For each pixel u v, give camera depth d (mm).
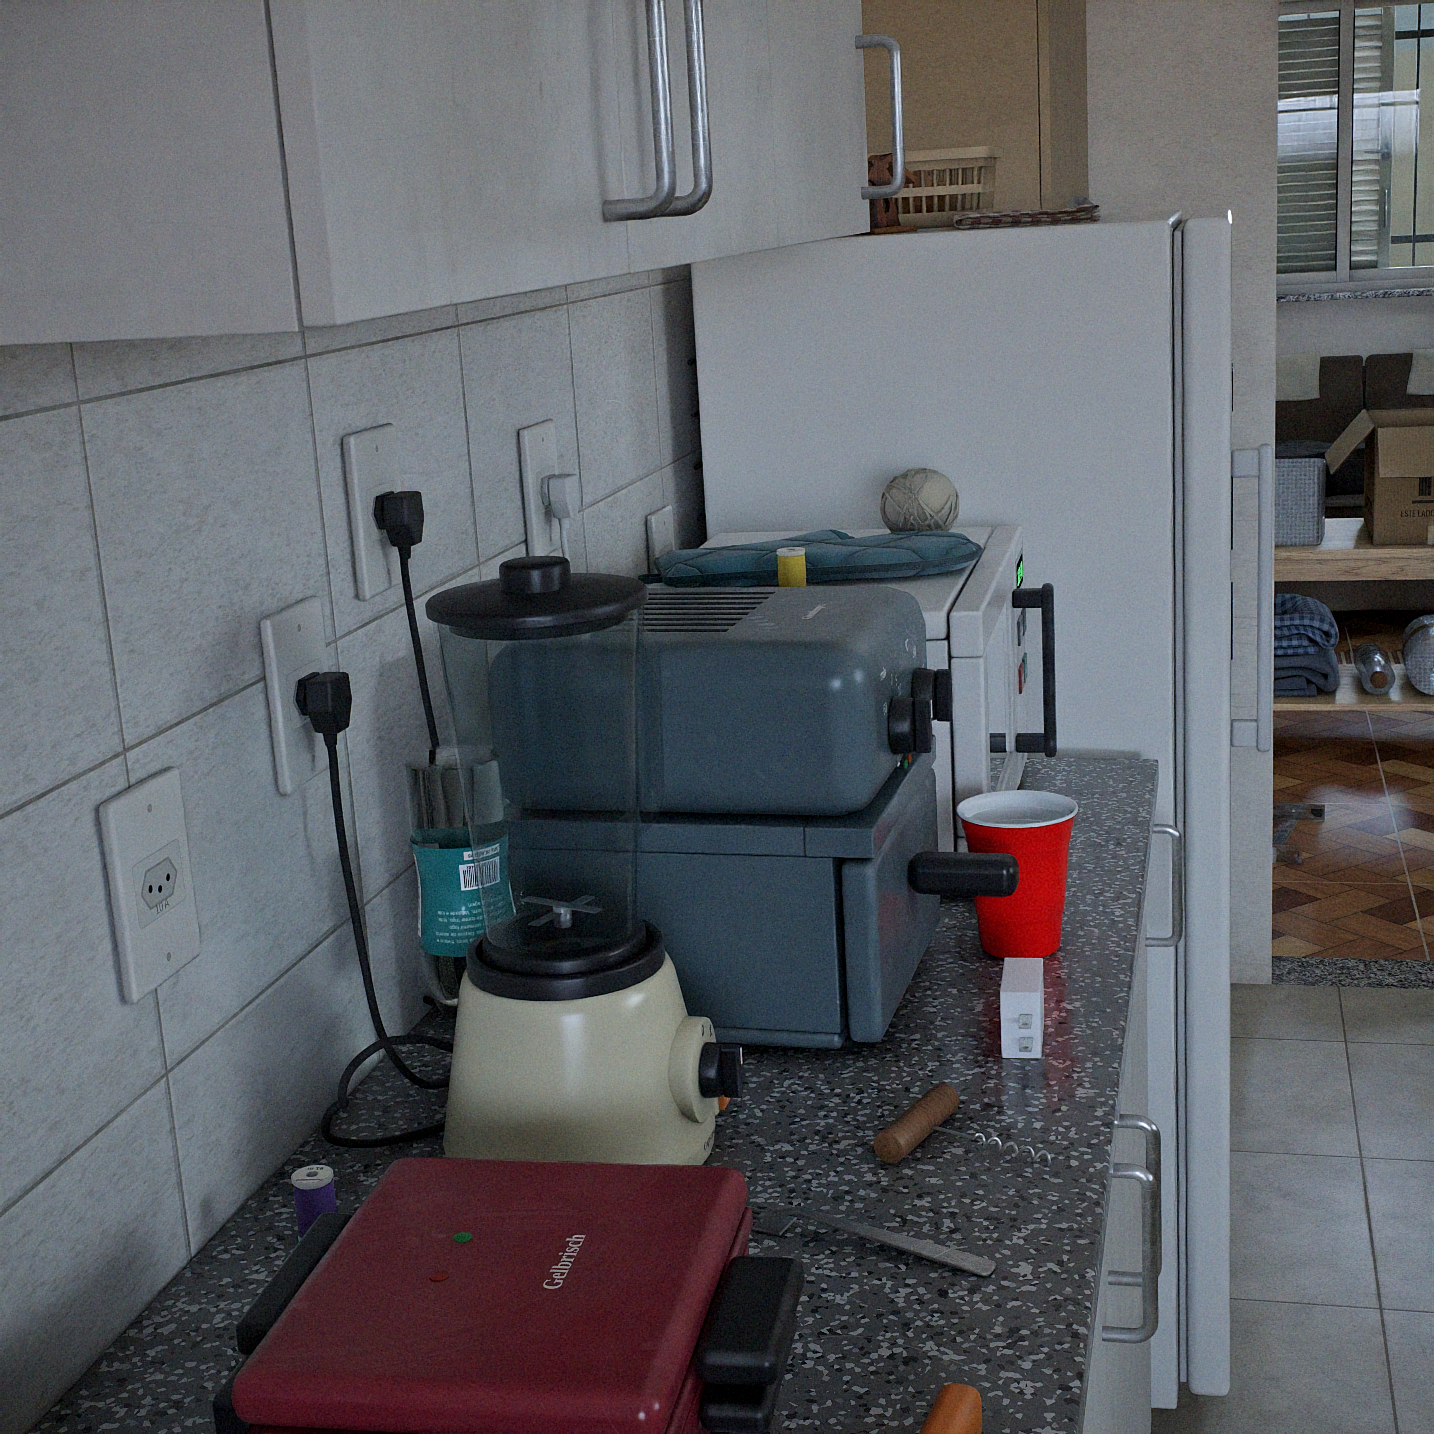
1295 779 5179
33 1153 1106
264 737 1369
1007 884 1550
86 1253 1158
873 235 2266
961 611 1749
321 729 1398
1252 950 3885
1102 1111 1393
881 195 1837
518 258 956
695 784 1473
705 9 1295
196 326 775
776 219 1498
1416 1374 2620
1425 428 5097
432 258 853
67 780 1138
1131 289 2191
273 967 1383
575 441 2018
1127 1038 1556
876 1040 1487
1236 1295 2827
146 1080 1221
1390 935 4102
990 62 2821
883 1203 1285
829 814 1464
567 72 1026
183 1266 1265
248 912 1347
